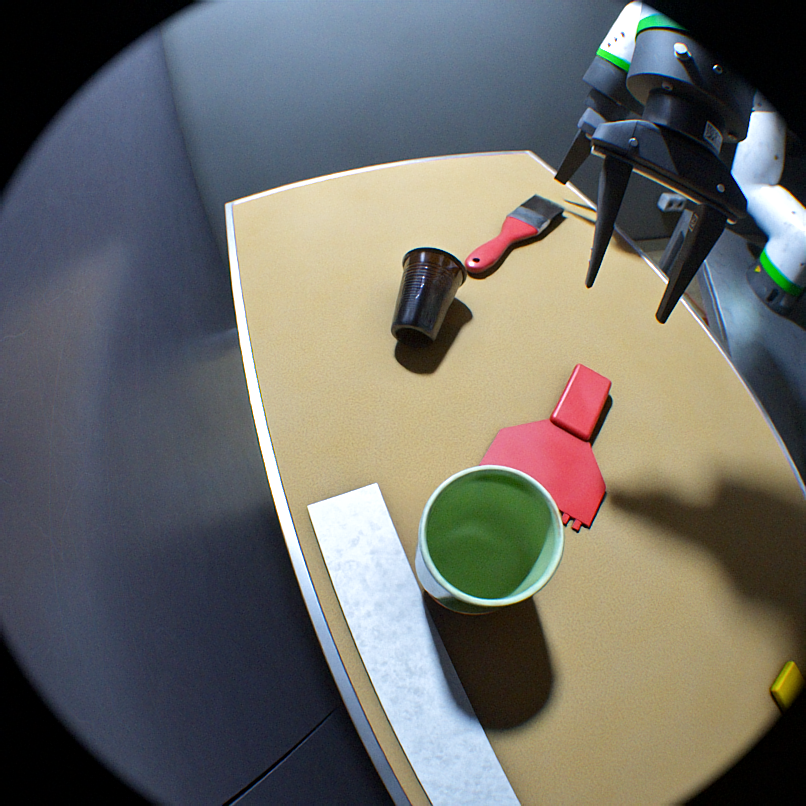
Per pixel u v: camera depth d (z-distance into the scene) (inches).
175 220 23.60
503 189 23.33
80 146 8.81
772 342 24.87
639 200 58.26
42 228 7.02
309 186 23.09
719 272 28.48
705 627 11.28
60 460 7.13
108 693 5.29
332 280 18.64
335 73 29.38
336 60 28.09
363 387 15.82
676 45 5.50
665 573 12.44
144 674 7.03
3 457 4.93
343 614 11.84
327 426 14.99
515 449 14.50
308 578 12.33
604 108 16.13
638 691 10.37
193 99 25.70
